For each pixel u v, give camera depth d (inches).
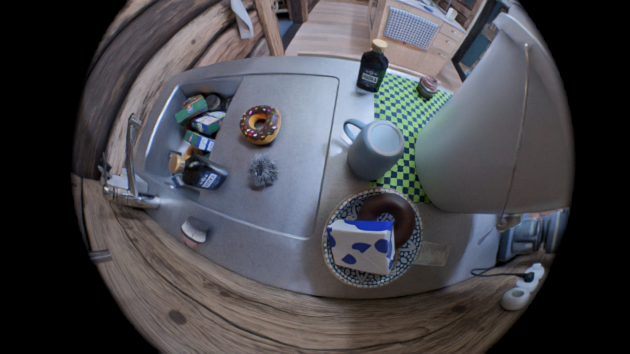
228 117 13.97
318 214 11.11
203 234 9.27
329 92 14.34
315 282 9.54
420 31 36.08
